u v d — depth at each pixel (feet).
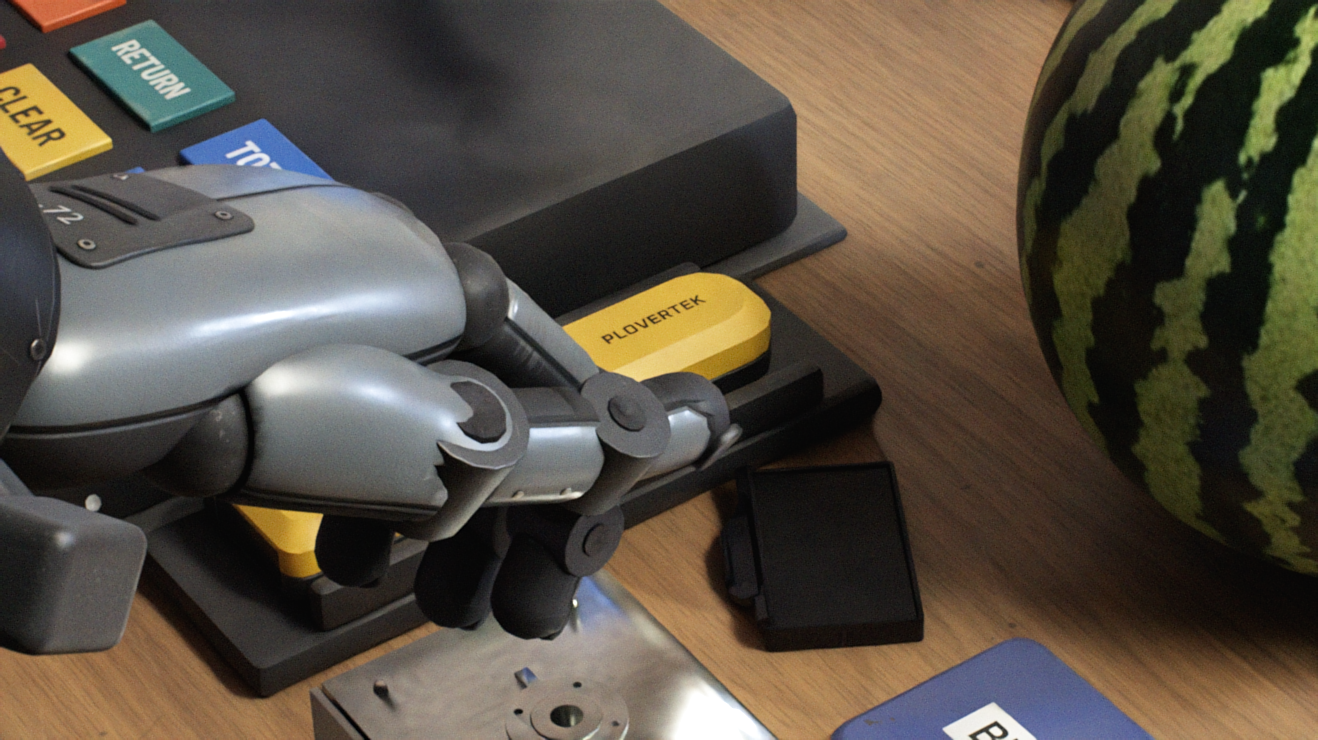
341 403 1.950
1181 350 2.861
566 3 3.586
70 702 3.055
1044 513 3.223
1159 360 2.884
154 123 3.418
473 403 2.018
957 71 3.786
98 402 1.857
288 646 3.046
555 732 2.323
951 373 3.384
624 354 3.213
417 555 3.072
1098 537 3.196
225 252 1.947
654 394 2.122
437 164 3.370
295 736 3.017
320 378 1.946
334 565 2.290
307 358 1.947
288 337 1.941
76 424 1.854
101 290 1.880
